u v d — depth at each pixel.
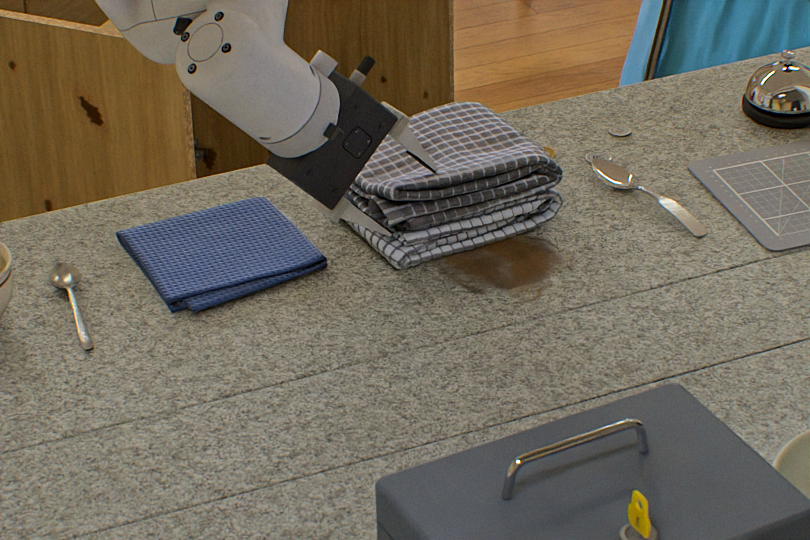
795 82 2.094
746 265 1.888
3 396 1.738
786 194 1.987
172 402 1.726
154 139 2.607
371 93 3.411
